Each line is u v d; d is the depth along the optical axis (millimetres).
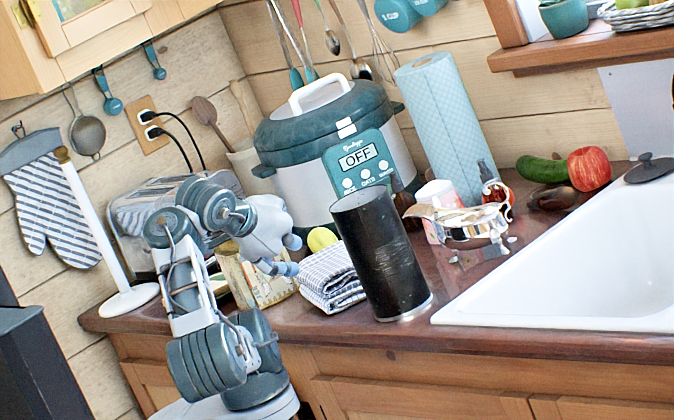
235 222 2511
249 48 3627
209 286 2427
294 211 3133
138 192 3418
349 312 2764
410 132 3361
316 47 3452
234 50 3670
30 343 2435
